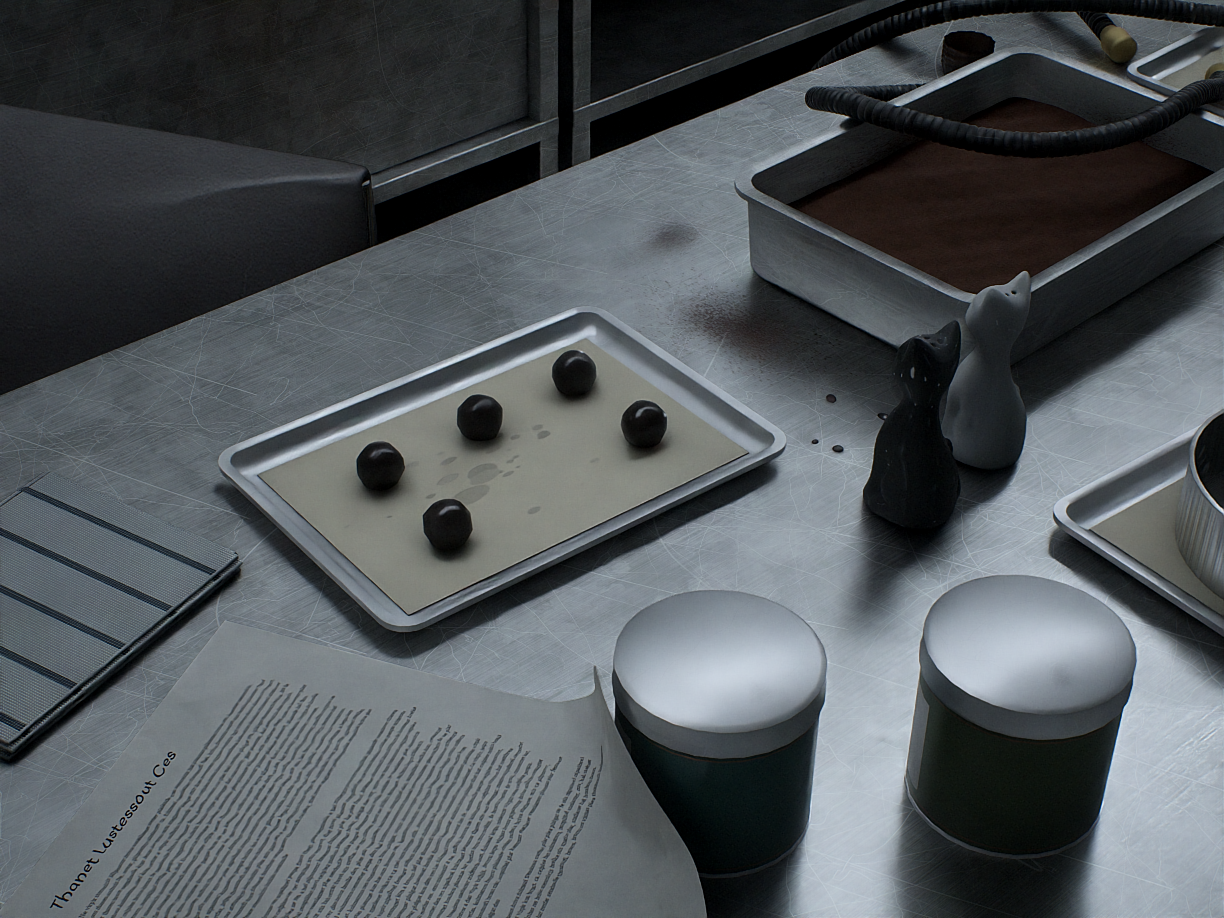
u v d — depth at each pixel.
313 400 1.164
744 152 1.423
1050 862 0.882
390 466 1.077
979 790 0.866
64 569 1.019
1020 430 1.107
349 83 2.747
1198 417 1.162
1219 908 0.862
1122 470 1.095
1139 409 1.168
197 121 2.579
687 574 1.040
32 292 1.789
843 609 1.019
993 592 0.891
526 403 1.158
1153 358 1.213
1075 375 1.196
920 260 1.241
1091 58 1.558
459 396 1.163
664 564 1.046
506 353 1.194
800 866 0.878
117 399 1.162
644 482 1.098
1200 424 1.157
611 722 0.856
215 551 1.033
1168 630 1.009
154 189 1.782
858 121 1.321
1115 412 1.165
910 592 1.031
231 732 0.940
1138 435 1.147
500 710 0.954
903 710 0.959
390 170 2.868
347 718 0.949
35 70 2.387
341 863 0.875
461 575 1.031
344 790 0.911
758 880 0.871
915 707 0.897
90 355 1.809
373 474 1.075
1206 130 1.333
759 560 1.050
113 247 1.777
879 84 1.515
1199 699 0.968
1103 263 1.216
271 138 2.672
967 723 0.851
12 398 1.162
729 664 0.850
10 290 1.792
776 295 1.266
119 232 1.777
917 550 1.059
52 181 1.794
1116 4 1.555
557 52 2.952
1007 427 1.100
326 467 1.105
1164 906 0.862
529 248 1.309
